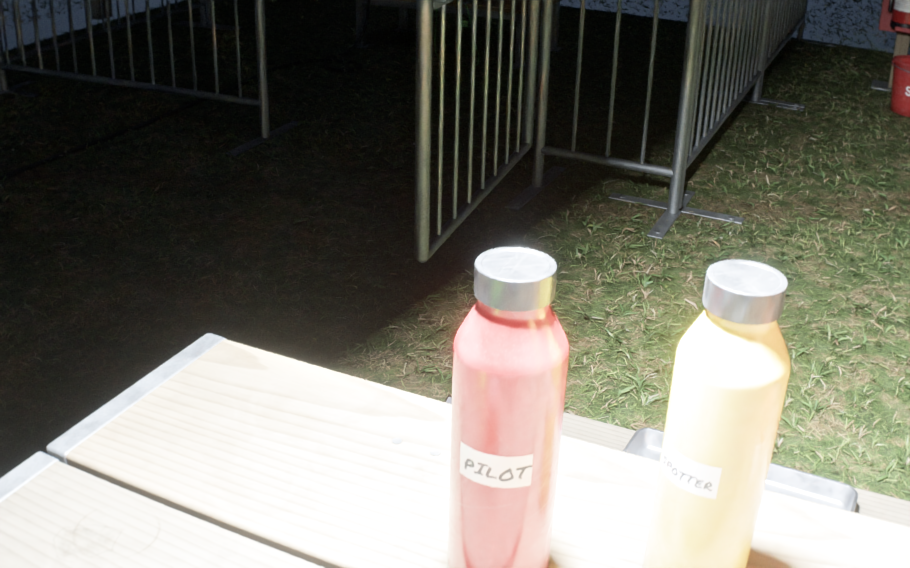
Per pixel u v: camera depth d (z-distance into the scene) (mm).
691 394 606
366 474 804
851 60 5491
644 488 793
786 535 739
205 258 2911
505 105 4385
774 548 726
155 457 815
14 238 3020
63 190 3392
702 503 628
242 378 930
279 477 797
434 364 2379
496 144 3025
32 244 2981
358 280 2800
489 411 610
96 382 2289
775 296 575
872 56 5623
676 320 2624
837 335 2564
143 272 2819
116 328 2523
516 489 633
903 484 1987
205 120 4079
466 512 654
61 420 2143
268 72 4827
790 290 2799
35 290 2704
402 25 5722
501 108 4298
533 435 618
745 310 576
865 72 5170
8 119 4151
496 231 3128
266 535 735
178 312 2608
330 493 781
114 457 812
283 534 735
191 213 3216
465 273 2819
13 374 2307
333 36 5498
